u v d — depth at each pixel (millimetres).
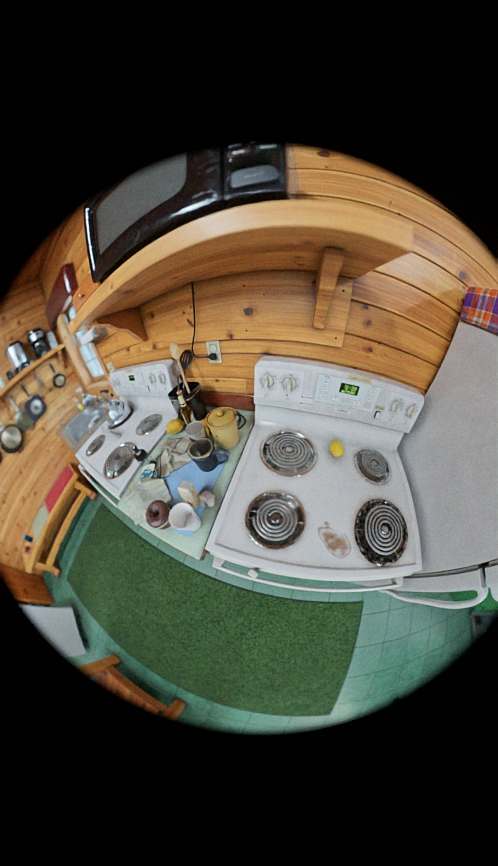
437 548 221
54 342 515
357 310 359
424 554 262
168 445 619
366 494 461
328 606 674
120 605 503
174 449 615
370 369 498
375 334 395
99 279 127
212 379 744
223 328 517
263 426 712
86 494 1092
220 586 825
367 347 442
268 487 507
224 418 547
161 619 538
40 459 624
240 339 560
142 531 1067
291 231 101
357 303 341
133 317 450
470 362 172
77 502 946
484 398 142
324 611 649
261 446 628
